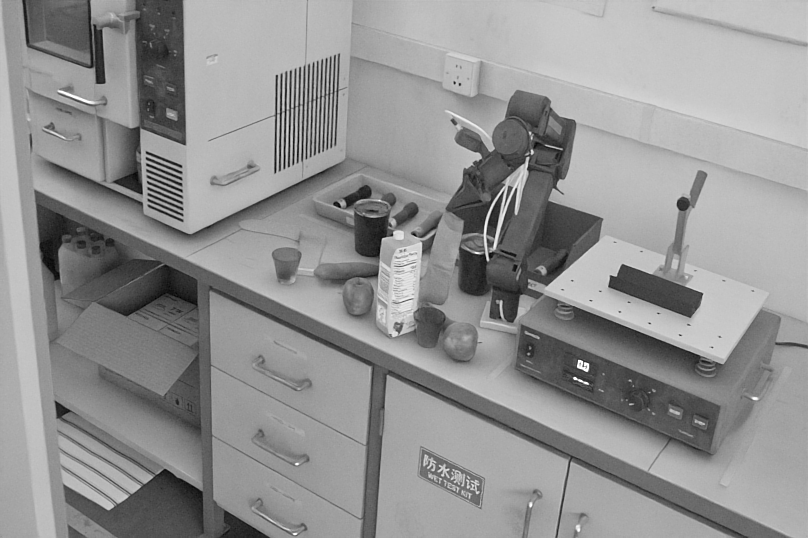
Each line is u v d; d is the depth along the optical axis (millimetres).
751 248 2282
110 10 2187
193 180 2263
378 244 2327
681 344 1766
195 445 2745
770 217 2234
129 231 2356
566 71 2407
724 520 1675
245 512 2517
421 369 1958
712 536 1746
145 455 2723
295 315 2113
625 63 2315
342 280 2235
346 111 2706
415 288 2018
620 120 2341
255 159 2432
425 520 2145
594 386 1850
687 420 1761
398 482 2155
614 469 1771
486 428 1965
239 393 2378
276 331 2233
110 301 2937
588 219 2359
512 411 1861
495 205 2502
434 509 2119
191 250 2300
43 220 3639
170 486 2821
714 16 2151
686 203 1879
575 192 2498
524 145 1864
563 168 2132
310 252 2333
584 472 1862
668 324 1814
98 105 2314
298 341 2203
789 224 2214
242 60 2288
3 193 487
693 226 2347
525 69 2468
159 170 2294
